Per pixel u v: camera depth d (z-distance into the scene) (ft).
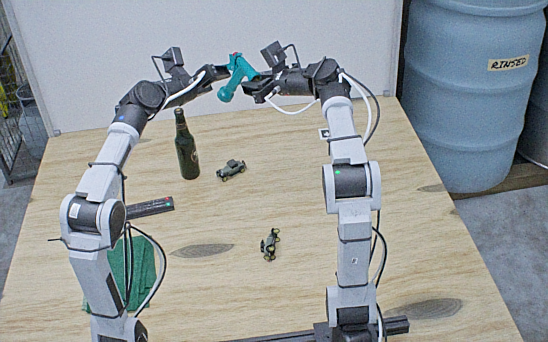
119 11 5.336
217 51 5.755
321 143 5.707
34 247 4.781
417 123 7.986
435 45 7.046
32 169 9.832
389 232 4.698
